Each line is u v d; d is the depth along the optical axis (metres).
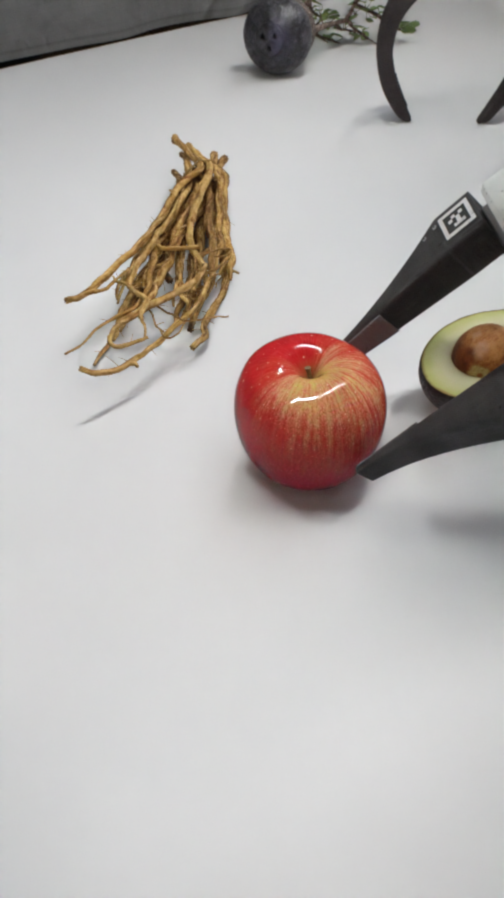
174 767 0.283
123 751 0.288
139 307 0.459
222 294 0.520
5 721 0.299
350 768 0.280
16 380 0.464
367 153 0.702
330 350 0.361
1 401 0.449
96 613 0.335
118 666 0.315
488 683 0.303
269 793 0.274
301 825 0.265
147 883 0.253
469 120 0.756
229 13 1.091
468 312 0.500
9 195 0.664
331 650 0.317
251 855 0.259
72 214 0.630
